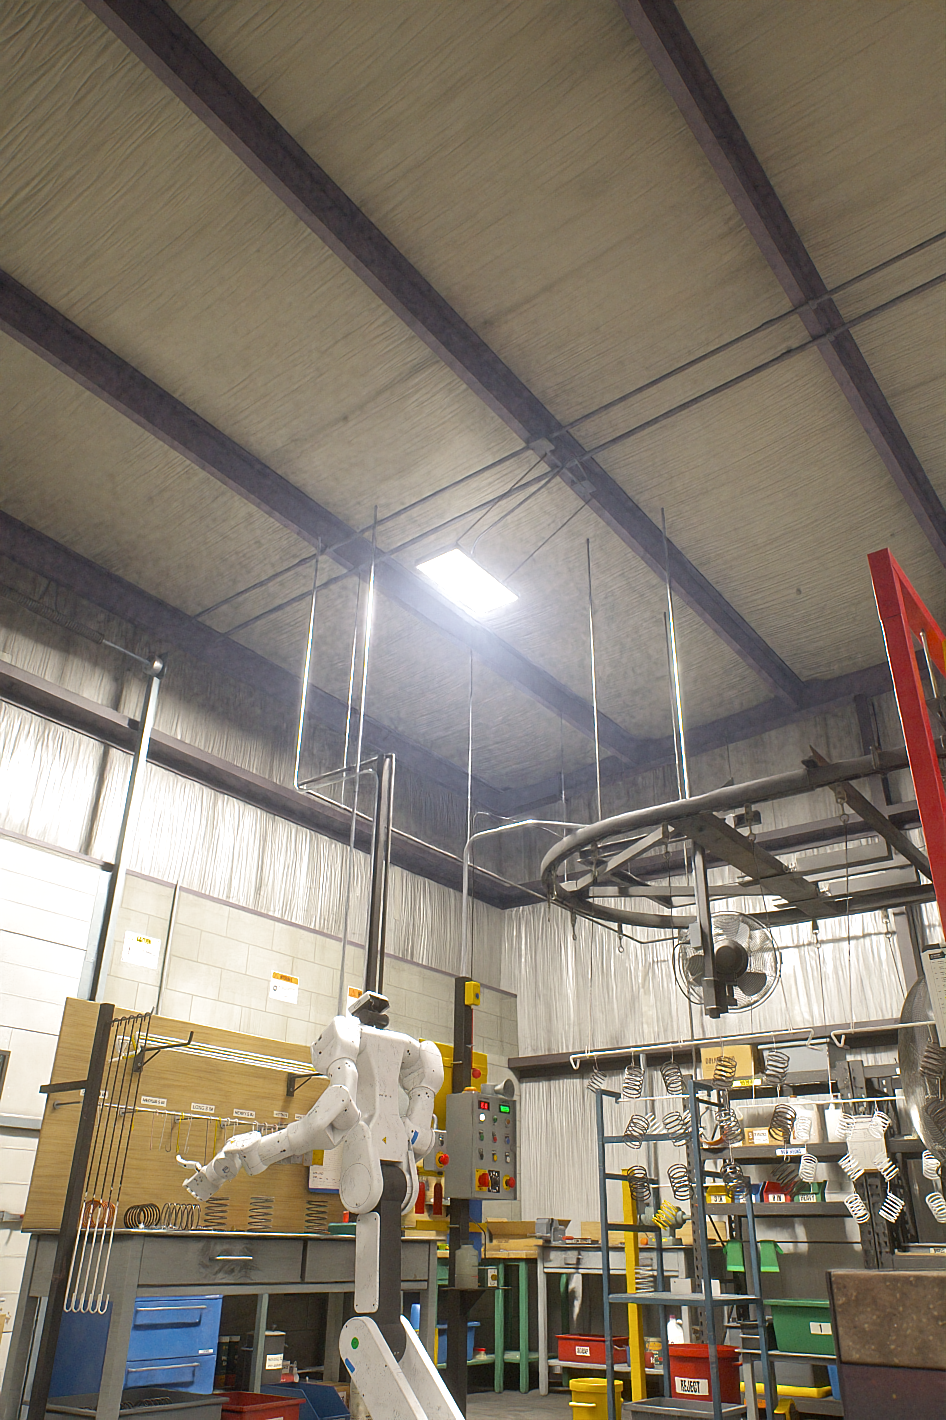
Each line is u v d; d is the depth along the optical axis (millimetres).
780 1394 6073
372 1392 2932
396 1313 3123
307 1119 3064
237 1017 6636
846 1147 6343
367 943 4804
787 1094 7227
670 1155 7879
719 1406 4027
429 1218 7503
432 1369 3036
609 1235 7683
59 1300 2995
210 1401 3121
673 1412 4158
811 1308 5025
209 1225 3472
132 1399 3307
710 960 4909
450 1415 2929
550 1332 7916
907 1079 4279
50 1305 2984
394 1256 3189
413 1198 3307
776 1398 5219
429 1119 3492
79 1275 2973
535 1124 8664
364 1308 3099
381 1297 3096
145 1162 3647
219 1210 3559
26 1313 3136
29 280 4927
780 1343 5057
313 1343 6431
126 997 6025
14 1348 3093
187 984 6394
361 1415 3584
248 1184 3972
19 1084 5304
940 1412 895
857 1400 936
